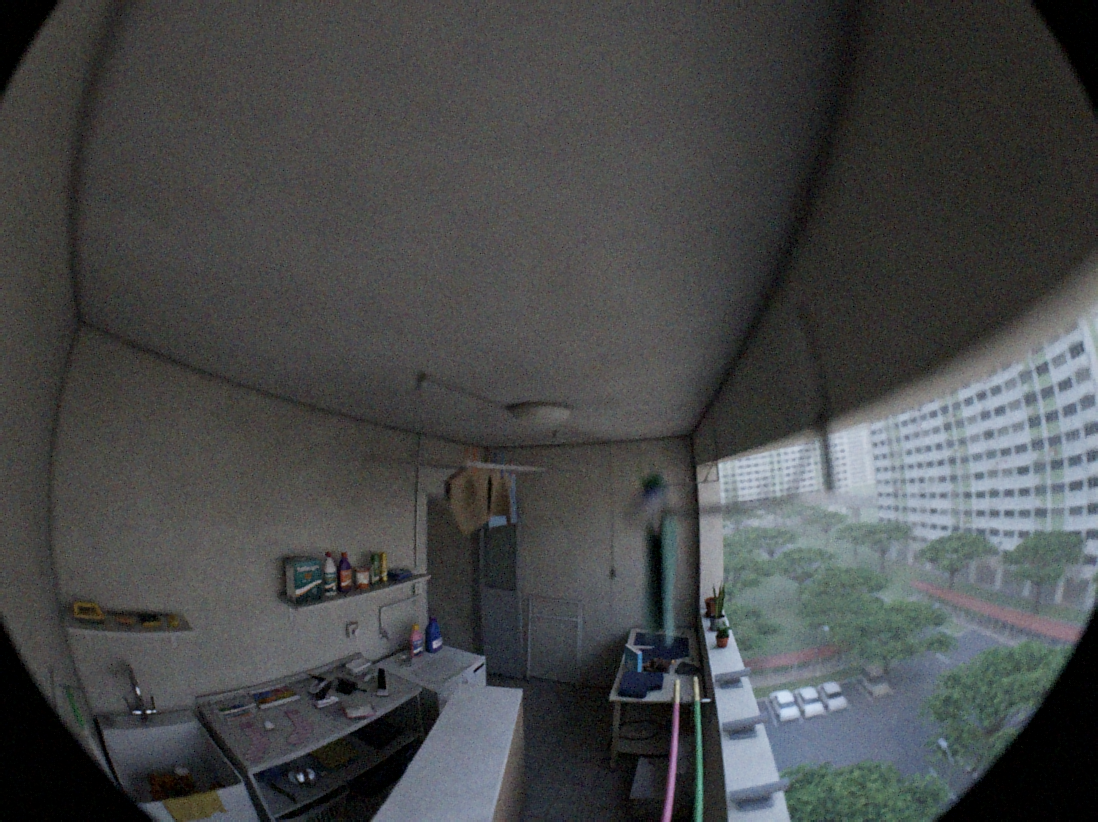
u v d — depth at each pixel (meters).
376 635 1.759
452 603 3.205
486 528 1.725
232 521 1.138
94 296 0.442
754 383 0.832
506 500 1.397
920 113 0.119
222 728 0.458
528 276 0.598
